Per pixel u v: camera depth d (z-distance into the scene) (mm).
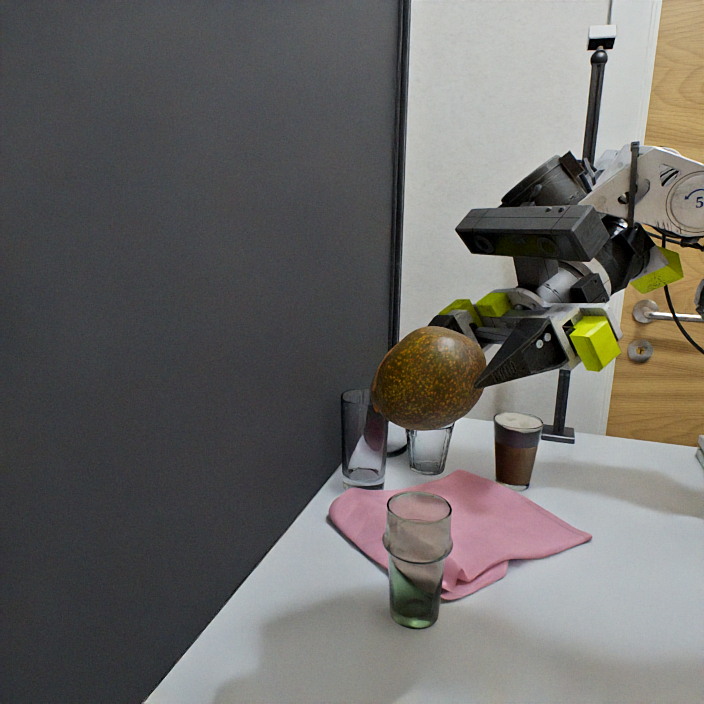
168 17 467
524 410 1373
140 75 443
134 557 491
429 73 1272
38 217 368
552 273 450
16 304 359
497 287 1329
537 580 700
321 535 788
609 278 458
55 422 397
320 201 804
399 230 1161
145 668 521
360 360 1052
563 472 984
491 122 1253
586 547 769
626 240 455
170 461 528
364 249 1013
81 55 388
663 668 568
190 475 561
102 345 432
